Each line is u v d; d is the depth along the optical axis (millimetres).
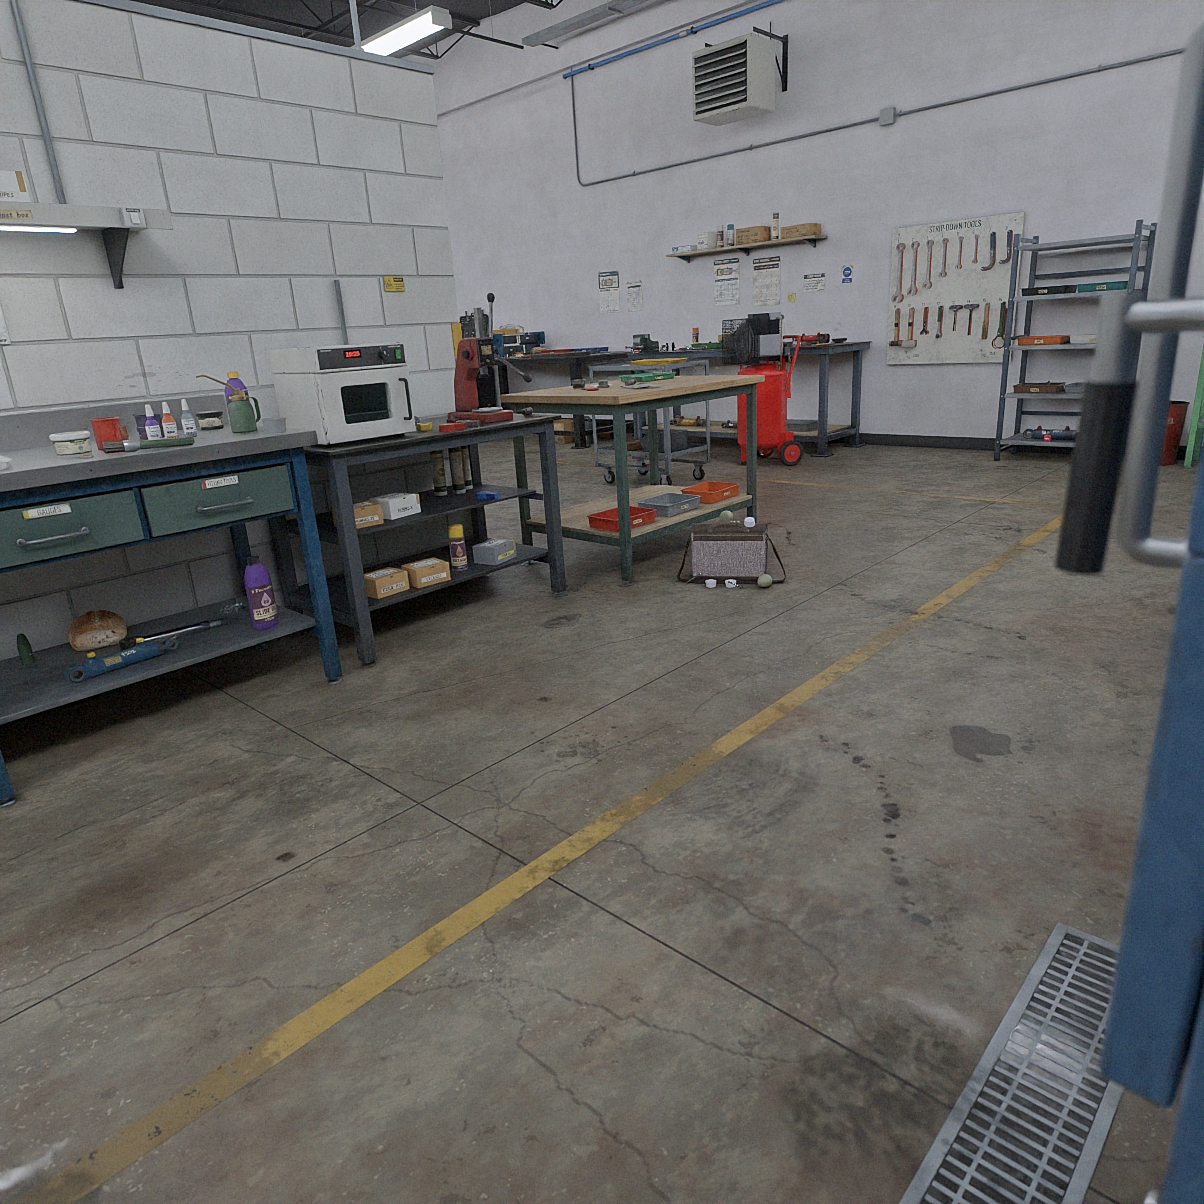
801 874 1760
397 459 3677
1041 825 1874
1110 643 2839
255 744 2497
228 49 2894
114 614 2793
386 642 3281
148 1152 1235
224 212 2976
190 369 2984
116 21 2642
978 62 6101
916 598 3403
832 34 6745
